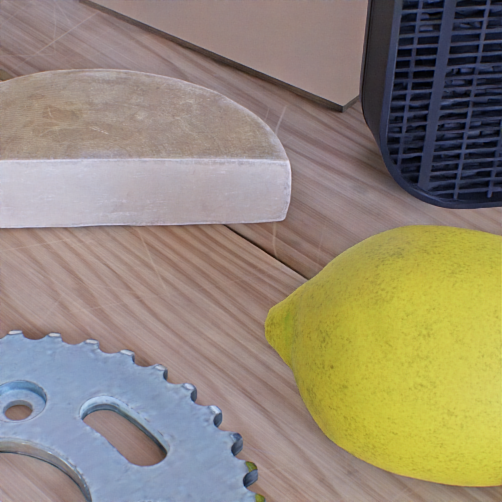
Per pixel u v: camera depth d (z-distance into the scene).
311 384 0.368
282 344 0.385
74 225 0.477
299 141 0.530
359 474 0.390
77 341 0.431
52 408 0.398
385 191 0.505
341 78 0.563
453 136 0.482
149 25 0.593
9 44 0.582
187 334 0.436
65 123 0.479
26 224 0.475
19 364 0.413
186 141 0.475
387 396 0.349
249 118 0.493
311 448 0.398
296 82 0.559
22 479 0.384
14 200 0.468
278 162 0.470
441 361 0.344
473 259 0.357
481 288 0.350
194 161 0.466
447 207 0.495
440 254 0.359
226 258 0.468
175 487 0.375
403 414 0.349
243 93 0.557
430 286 0.351
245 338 0.435
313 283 0.377
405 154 0.479
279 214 0.483
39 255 0.466
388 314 0.351
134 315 0.442
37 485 0.382
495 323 0.345
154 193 0.472
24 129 0.475
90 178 0.466
